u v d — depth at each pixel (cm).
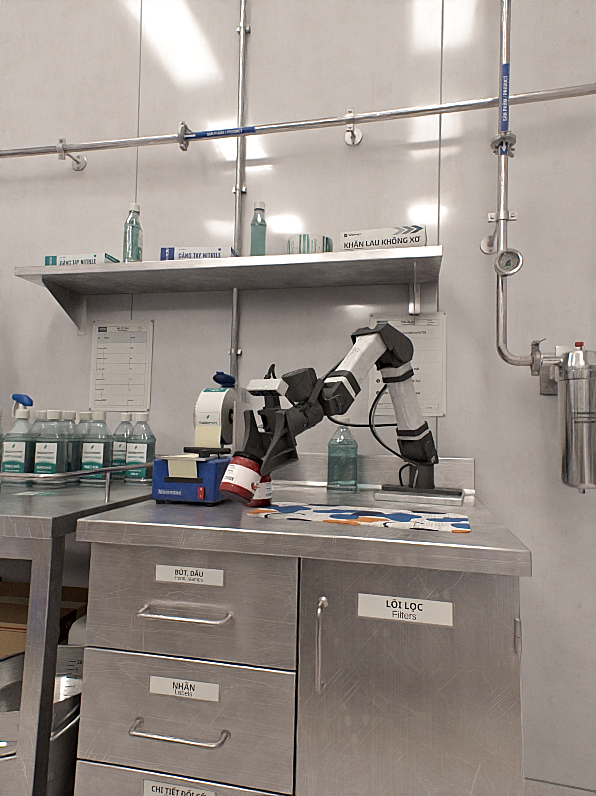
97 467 138.0
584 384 121.3
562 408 124.6
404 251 133.5
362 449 156.0
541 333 147.3
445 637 79.8
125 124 182.0
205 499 107.8
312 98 167.6
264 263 141.7
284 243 166.2
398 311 156.6
